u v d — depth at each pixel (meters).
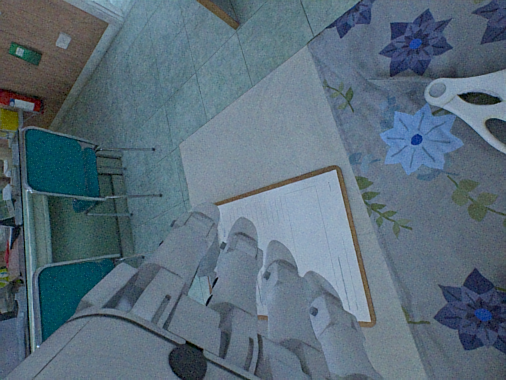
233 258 0.087
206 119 1.716
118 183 2.374
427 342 0.311
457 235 0.295
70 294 1.317
